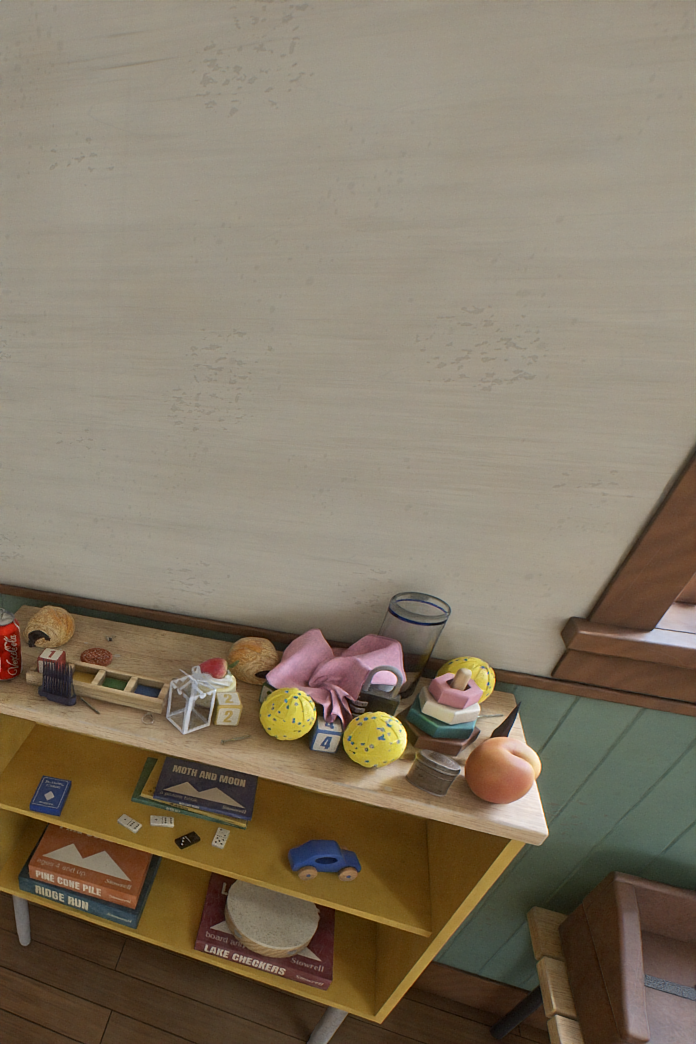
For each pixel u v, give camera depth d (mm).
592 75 590
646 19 559
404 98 645
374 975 1248
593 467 776
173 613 1147
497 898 1278
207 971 1603
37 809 1223
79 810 1229
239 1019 1505
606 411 738
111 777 1300
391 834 1159
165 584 1120
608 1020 958
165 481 1001
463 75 620
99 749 1370
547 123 619
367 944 1302
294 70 663
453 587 931
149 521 1055
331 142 686
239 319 823
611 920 1014
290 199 729
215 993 1557
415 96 641
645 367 702
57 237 845
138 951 1653
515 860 1200
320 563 987
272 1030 1483
